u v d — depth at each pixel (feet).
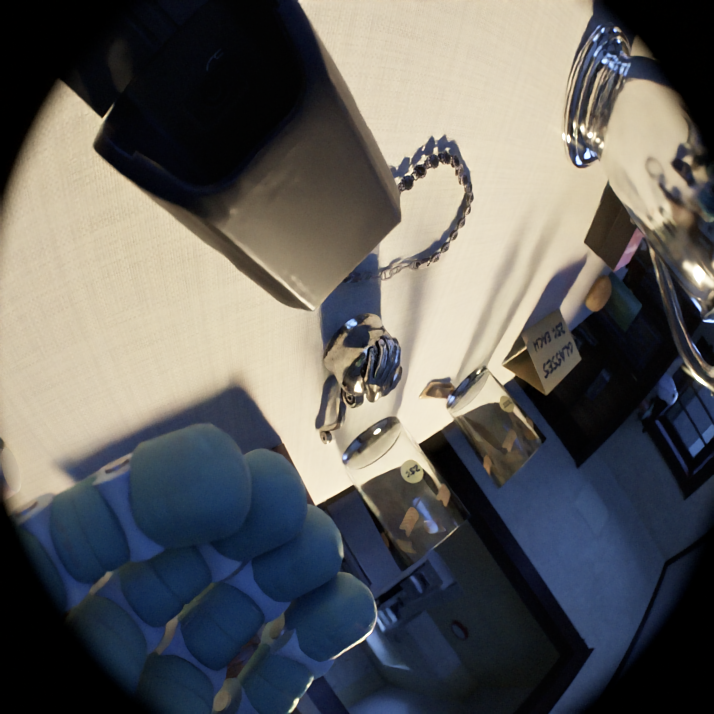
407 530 0.824
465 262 0.721
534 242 0.872
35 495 0.366
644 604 4.982
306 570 0.214
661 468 5.945
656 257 0.643
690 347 0.623
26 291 0.227
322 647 0.209
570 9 0.358
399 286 0.639
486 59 0.385
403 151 0.437
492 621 7.607
